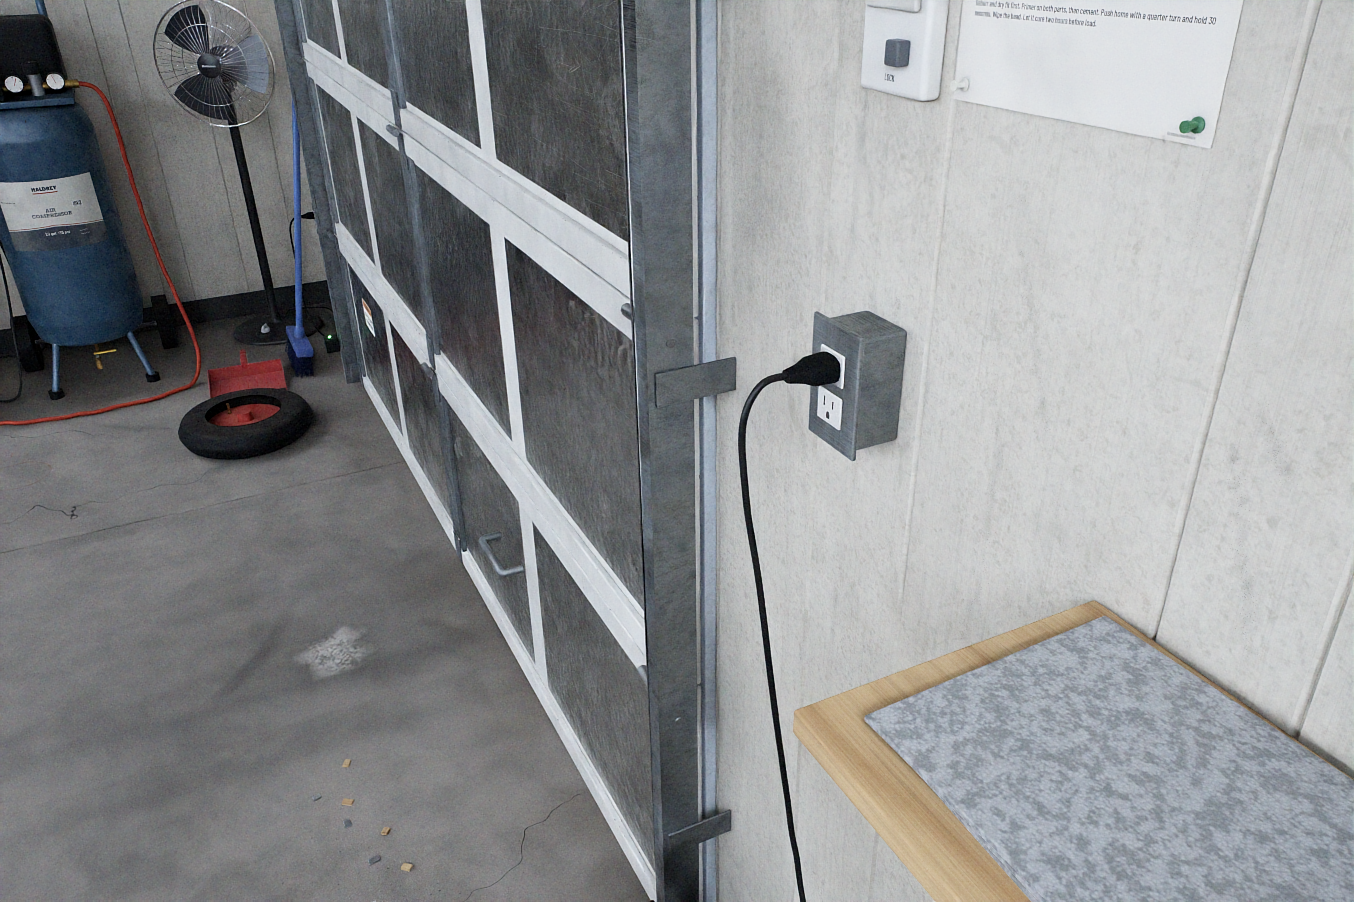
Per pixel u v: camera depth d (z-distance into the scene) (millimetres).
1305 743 615
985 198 750
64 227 3387
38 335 3969
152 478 3082
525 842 1874
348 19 2424
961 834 558
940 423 855
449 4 1662
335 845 1878
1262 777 574
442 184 1978
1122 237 650
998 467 803
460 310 2077
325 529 2814
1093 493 720
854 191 890
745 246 1083
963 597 881
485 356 1977
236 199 4073
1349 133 515
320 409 3474
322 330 4107
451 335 2205
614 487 1469
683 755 1401
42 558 2720
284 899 1781
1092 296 682
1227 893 510
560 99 1317
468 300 1998
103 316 3555
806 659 1171
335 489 3003
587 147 1271
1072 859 528
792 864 1339
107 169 3842
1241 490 614
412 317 2562
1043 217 704
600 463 1501
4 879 1834
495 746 2085
